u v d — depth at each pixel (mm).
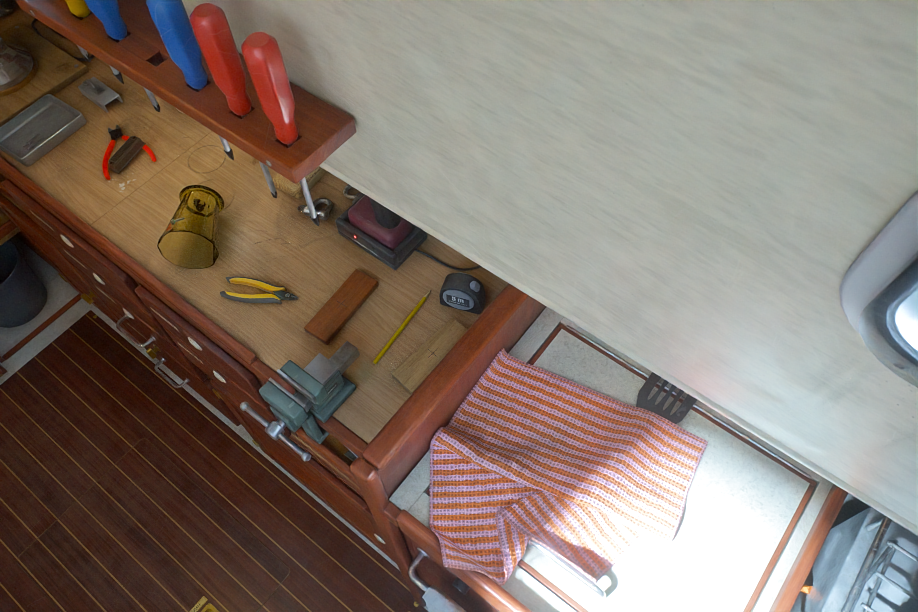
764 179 335
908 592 921
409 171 637
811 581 1056
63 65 1487
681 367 607
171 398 2057
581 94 373
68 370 2115
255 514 1871
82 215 1292
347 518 1762
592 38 331
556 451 1002
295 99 620
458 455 994
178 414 2029
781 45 266
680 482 979
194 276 1213
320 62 561
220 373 1312
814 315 406
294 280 1203
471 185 572
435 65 447
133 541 1843
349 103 594
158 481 1926
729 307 463
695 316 507
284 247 1241
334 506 1754
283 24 546
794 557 925
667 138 357
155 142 1385
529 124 433
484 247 678
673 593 906
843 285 356
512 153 479
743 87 296
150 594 1773
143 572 1801
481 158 517
